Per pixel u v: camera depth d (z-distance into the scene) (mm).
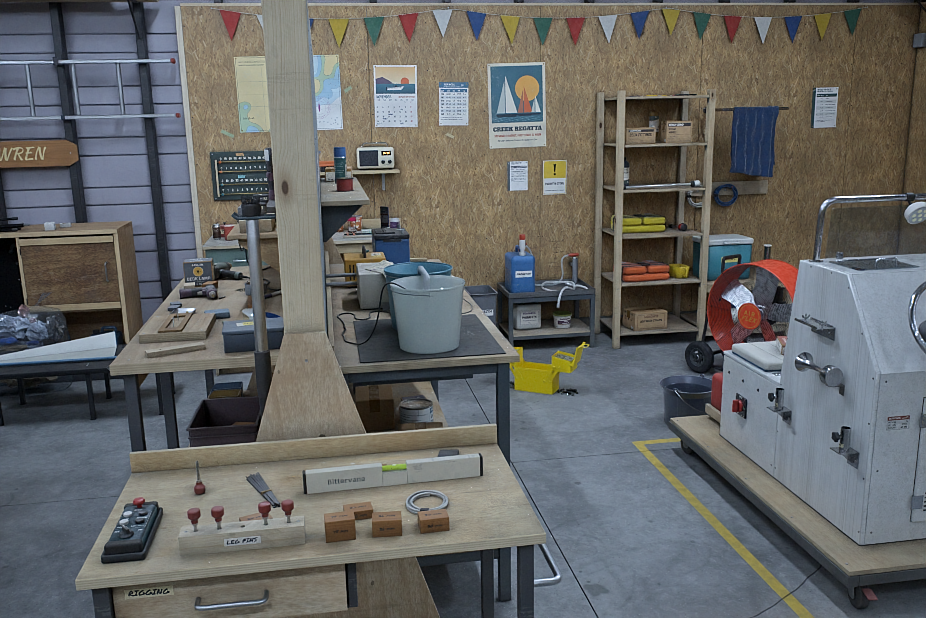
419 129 5948
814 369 3032
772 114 6043
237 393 4380
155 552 1649
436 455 2089
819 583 3010
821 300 3067
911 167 6542
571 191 6226
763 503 3292
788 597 2928
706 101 6239
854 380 2899
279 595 1664
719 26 6131
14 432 4649
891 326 2853
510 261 5951
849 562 2818
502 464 2028
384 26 5758
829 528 3048
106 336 5141
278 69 1934
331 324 2892
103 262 5371
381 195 6008
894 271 2934
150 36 5628
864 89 6417
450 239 6159
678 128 5837
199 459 2041
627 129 5775
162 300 6022
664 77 6149
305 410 2104
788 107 6065
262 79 5705
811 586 2992
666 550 3258
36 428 4703
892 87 6450
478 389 5209
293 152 1980
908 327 2860
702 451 3815
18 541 3435
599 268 6340
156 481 1973
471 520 1751
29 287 5332
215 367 2767
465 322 3154
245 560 1612
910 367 2806
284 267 2035
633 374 5441
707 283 6033
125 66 5644
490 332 3018
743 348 3728
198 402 5079
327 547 1654
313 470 1894
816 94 6363
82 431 4643
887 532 2929
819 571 3088
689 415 4426
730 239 6053
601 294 6442
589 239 6330
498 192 6139
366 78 5814
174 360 2749
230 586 1643
